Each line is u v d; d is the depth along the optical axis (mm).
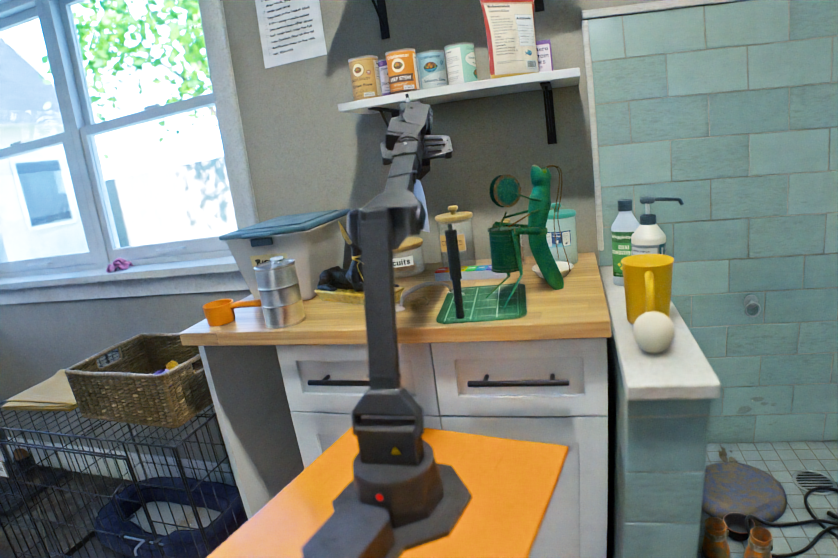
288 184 1548
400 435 706
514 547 641
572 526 1037
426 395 1027
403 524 696
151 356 1546
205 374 1194
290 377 1102
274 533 719
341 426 1103
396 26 1338
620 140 1269
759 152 1187
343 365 1067
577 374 942
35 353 2102
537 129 1323
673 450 740
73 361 2042
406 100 1085
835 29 1069
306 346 1068
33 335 2072
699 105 1195
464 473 815
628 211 1127
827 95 1110
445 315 1004
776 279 1257
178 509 1816
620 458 864
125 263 1833
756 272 1266
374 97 1248
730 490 1179
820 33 1079
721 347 1342
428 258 1499
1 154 1957
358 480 706
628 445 756
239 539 711
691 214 1271
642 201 1017
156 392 1182
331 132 1468
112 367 1423
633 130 1253
